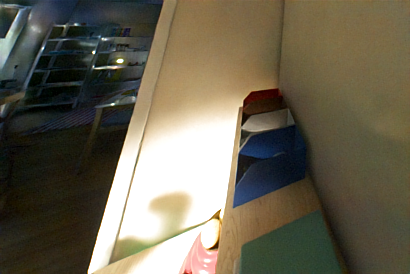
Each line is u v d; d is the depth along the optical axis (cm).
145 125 69.7
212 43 87.2
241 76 89.8
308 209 35.5
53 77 302.5
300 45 65.7
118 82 318.5
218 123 80.8
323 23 47.4
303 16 66.5
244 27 96.1
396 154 21.2
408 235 18.7
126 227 61.6
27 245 110.9
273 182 39.4
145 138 68.8
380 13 26.8
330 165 35.3
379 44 26.2
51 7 294.5
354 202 27.2
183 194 70.1
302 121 53.8
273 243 27.4
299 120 56.5
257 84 92.5
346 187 29.6
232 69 88.6
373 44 27.5
